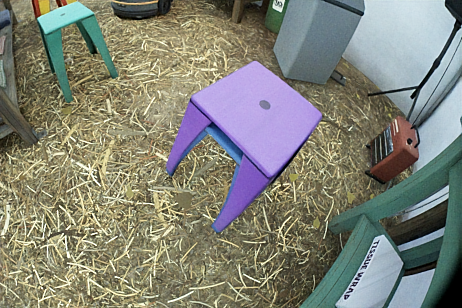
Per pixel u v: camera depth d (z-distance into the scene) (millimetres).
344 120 1017
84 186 828
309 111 457
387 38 963
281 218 710
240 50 1439
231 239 679
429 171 217
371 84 1247
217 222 645
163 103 1122
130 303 522
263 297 503
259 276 565
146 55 1396
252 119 446
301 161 873
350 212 552
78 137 988
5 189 783
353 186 744
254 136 418
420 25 618
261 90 504
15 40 1678
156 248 669
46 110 1100
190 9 1881
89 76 1273
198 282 576
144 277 592
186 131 580
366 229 410
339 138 938
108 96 1160
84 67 1334
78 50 1469
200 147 950
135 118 1061
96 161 907
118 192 816
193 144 586
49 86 1228
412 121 928
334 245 580
